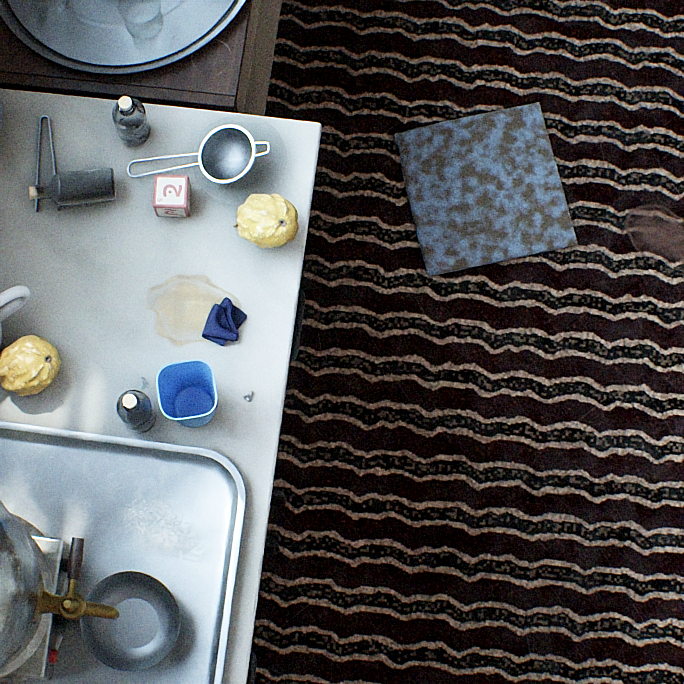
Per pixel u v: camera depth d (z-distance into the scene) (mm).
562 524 2544
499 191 2656
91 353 1964
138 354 1964
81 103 2033
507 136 2674
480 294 2623
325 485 2555
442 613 2513
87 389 1954
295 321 2057
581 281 2628
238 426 1946
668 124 2688
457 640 2504
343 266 2631
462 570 2528
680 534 2541
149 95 2163
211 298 1978
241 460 1937
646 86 2702
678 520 2545
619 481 2559
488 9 2730
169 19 2183
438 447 2569
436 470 2561
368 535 2539
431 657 2498
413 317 2614
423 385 2590
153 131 2025
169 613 1877
